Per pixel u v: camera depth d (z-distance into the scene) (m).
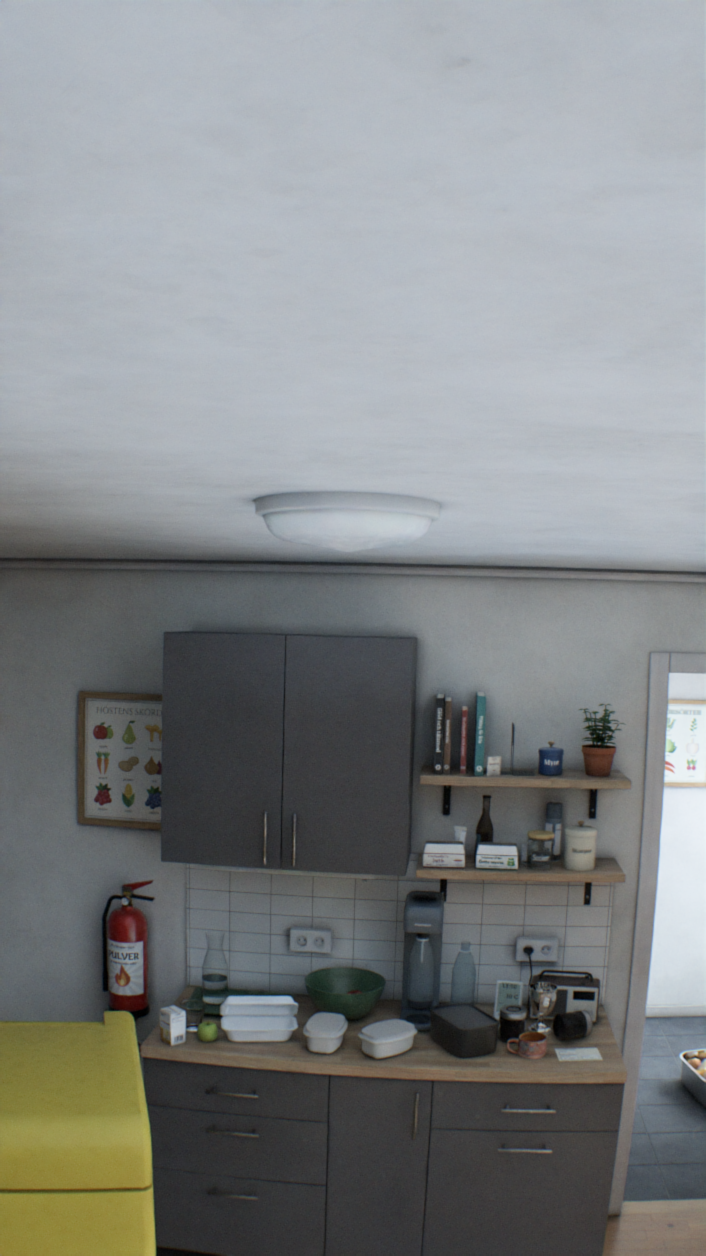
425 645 3.583
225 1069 3.065
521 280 0.594
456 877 3.316
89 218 0.505
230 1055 3.043
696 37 0.309
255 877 3.638
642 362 0.766
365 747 3.252
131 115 0.390
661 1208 3.502
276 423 1.080
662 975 5.615
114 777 3.694
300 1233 3.037
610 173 0.432
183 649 3.317
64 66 0.346
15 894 3.748
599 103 0.367
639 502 1.636
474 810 3.562
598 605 3.518
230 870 3.360
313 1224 3.032
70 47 0.332
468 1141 2.979
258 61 0.347
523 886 3.533
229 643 3.301
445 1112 2.988
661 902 5.620
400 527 1.699
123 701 3.691
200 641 3.311
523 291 0.615
